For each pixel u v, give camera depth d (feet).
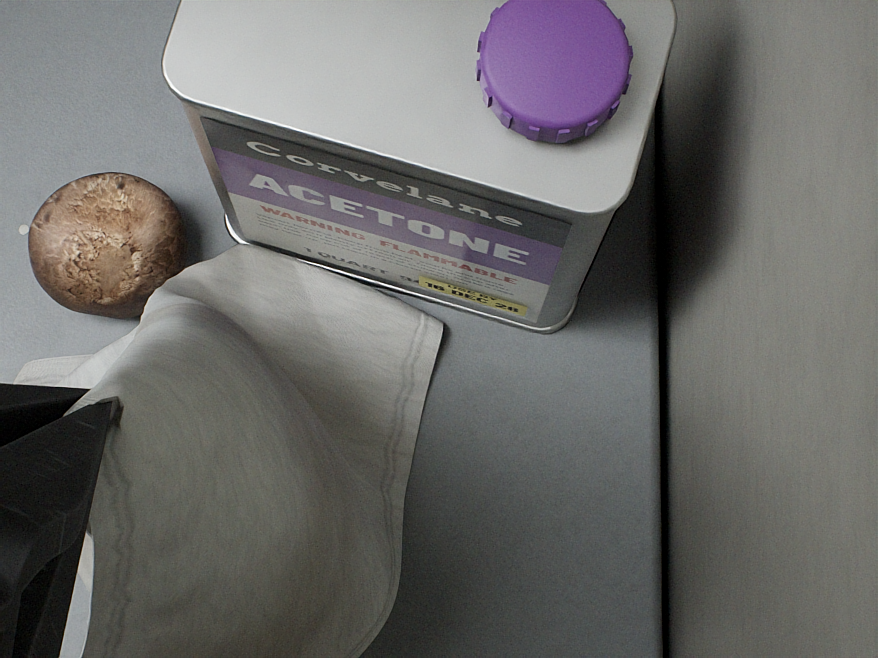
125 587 1.449
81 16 2.158
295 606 1.702
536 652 2.064
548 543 2.080
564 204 1.555
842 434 1.276
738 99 1.686
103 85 2.147
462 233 1.753
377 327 2.088
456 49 1.573
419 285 2.038
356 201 1.751
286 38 1.572
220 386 1.418
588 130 1.528
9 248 2.119
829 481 1.315
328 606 1.776
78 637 2.059
